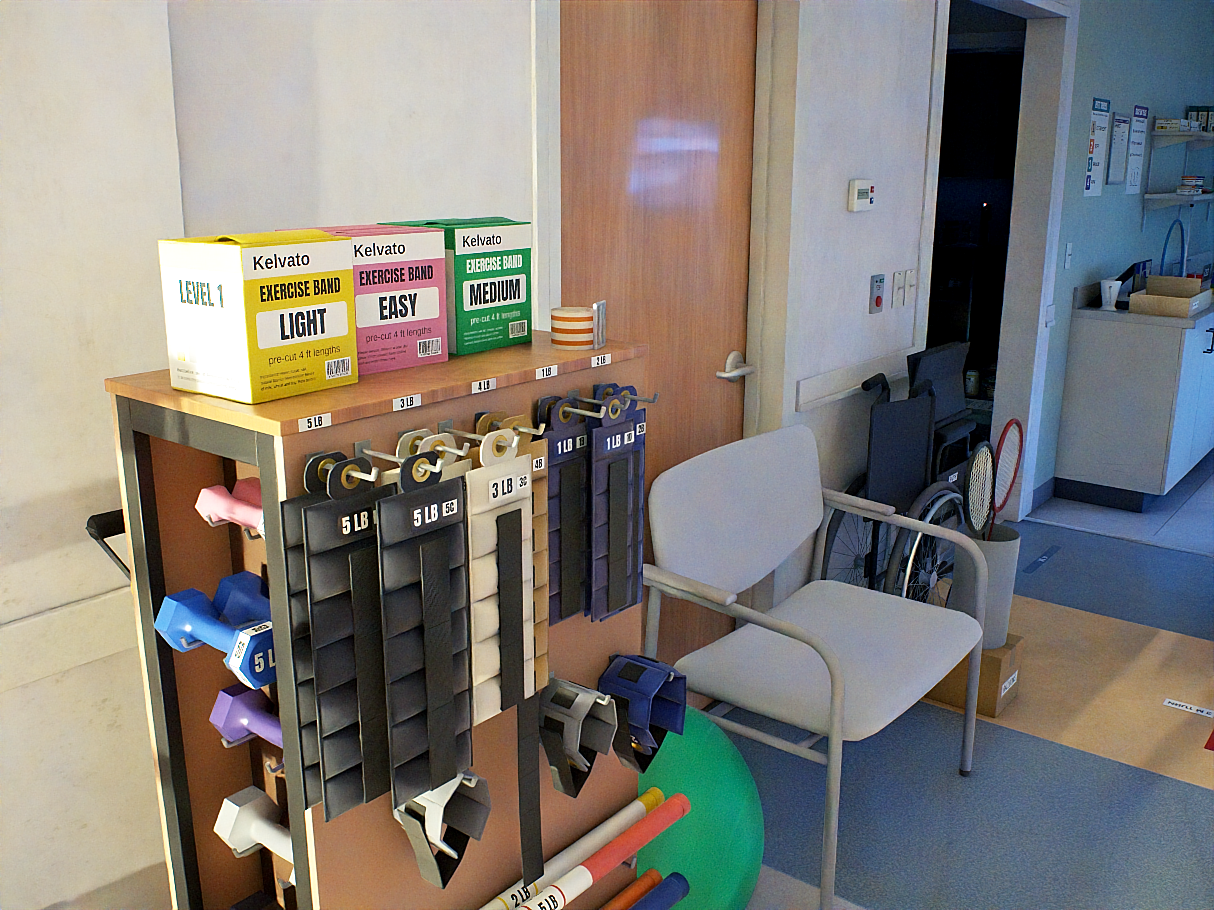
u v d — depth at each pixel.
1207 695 3.323
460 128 1.987
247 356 1.153
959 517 3.563
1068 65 4.470
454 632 1.194
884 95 3.255
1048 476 5.219
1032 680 3.428
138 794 1.676
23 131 1.384
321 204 1.782
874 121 3.231
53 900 1.590
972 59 8.695
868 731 2.244
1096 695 3.329
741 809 2.040
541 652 1.388
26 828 1.540
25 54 1.369
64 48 1.405
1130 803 2.760
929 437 3.327
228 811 1.434
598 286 2.532
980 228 8.760
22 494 1.463
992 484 3.102
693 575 2.534
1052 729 3.130
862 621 2.729
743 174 2.924
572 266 2.450
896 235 3.473
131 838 1.678
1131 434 5.017
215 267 1.153
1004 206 8.779
